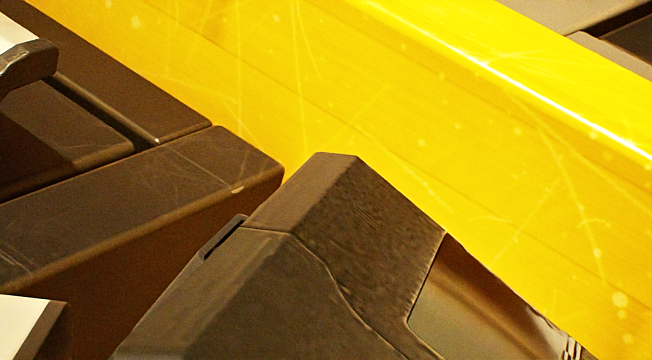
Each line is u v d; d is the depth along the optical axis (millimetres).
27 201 236
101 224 236
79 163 256
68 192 242
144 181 253
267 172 269
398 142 259
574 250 241
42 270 221
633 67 295
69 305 116
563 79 245
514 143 242
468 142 249
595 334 244
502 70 242
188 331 105
